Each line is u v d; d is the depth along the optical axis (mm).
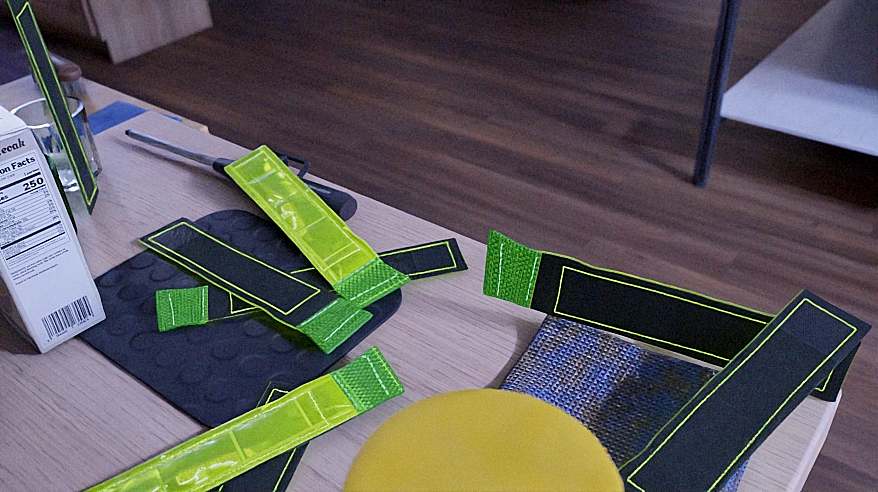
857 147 1935
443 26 3389
